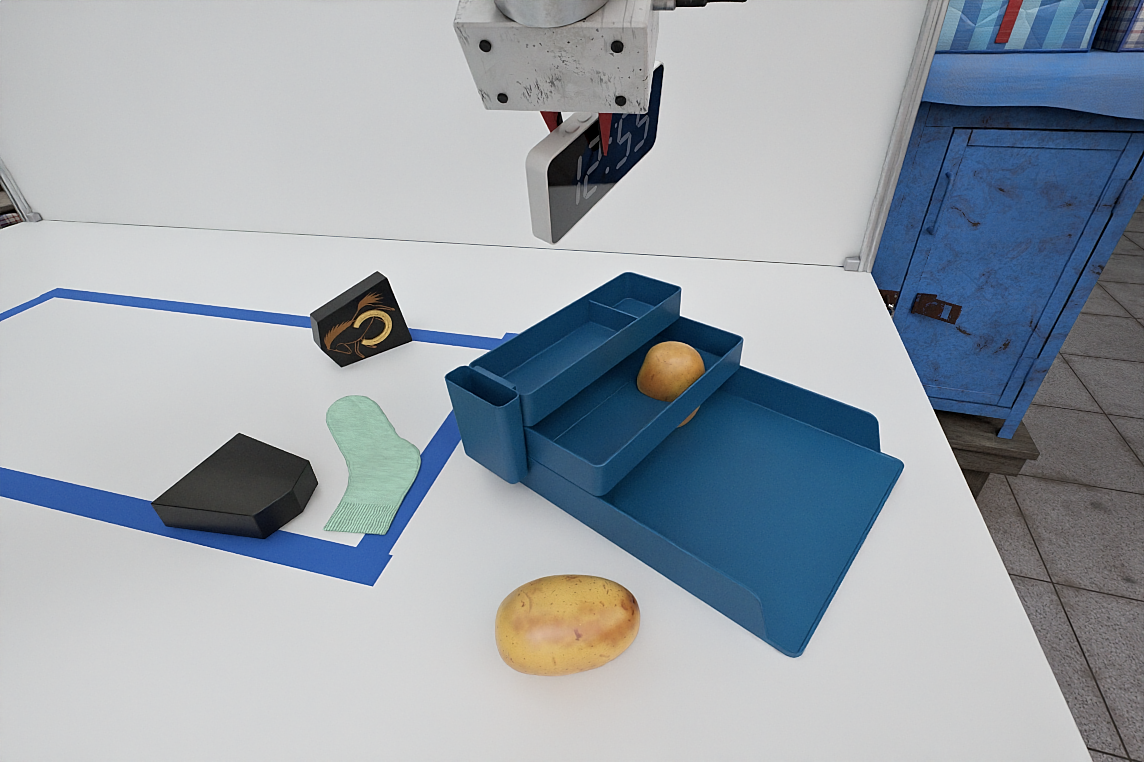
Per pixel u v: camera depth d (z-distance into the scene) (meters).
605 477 0.438
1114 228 1.043
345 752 0.341
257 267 1.002
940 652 0.378
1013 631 0.388
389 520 0.492
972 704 0.350
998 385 1.280
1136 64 0.883
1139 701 1.107
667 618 0.407
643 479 0.515
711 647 0.387
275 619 0.418
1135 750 1.037
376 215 1.074
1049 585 1.329
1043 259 1.113
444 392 0.656
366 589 0.437
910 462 0.530
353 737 0.348
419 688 0.372
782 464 0.520
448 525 0.488
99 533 0.494
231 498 0.478
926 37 0.705
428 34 0.868
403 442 0.580
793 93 0.792
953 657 0.375
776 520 0.468
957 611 0.402
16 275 1.017
